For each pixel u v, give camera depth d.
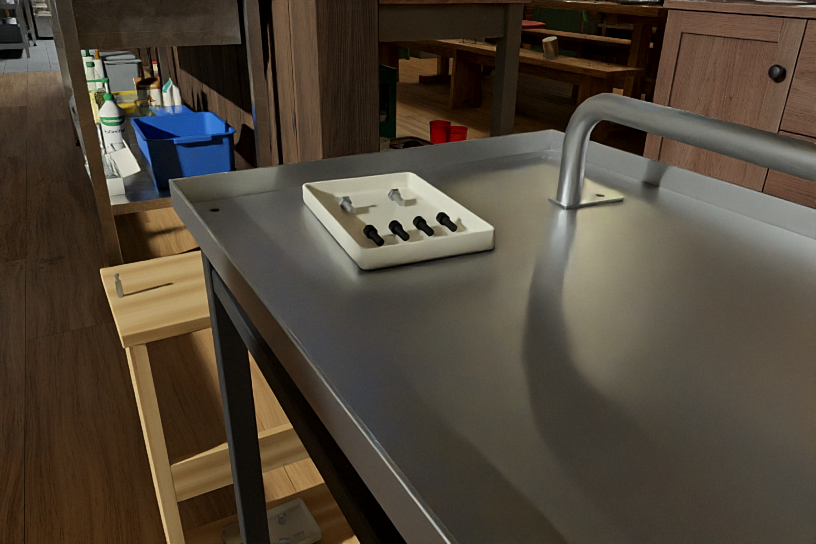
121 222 2.486
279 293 0.380
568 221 0.497
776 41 1.490
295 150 2.018
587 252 0.443
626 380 0.304
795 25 1.445
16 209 2.602
